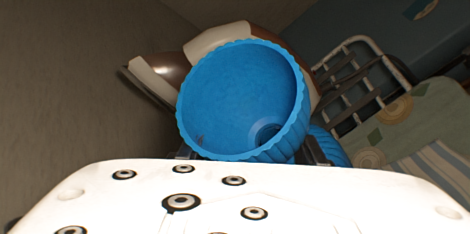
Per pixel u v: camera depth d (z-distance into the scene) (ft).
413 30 2.761
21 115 1.658
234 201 0.277
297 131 0.491
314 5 3.518
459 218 0.288
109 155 1.904
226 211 0.270
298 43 3.472
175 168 0.330
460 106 1.453
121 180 0.308
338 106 2.940
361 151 1.651
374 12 3.046
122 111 2.190
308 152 0.521
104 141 1.937
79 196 0.297
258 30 1.551
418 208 0.287
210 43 1.510
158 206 0.267
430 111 1.520
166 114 2.512
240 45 0.548
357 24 3.113
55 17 2.255
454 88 1.493
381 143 1.605
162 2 3.628
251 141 0.651
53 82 1.921
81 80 2.088
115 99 2.209
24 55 1.885
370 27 3.018
